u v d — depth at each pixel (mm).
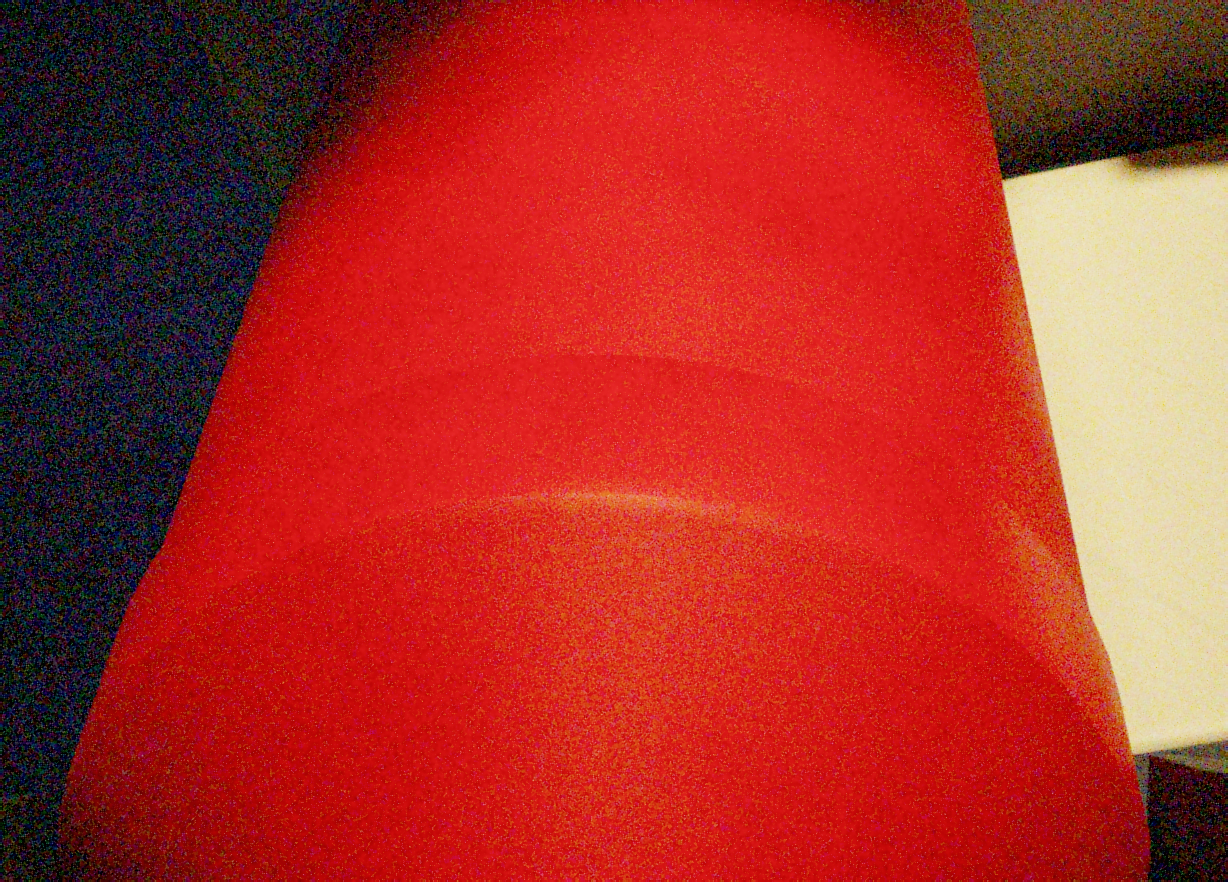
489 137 189
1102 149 331
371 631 145
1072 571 174
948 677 147
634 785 142
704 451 148
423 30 218
